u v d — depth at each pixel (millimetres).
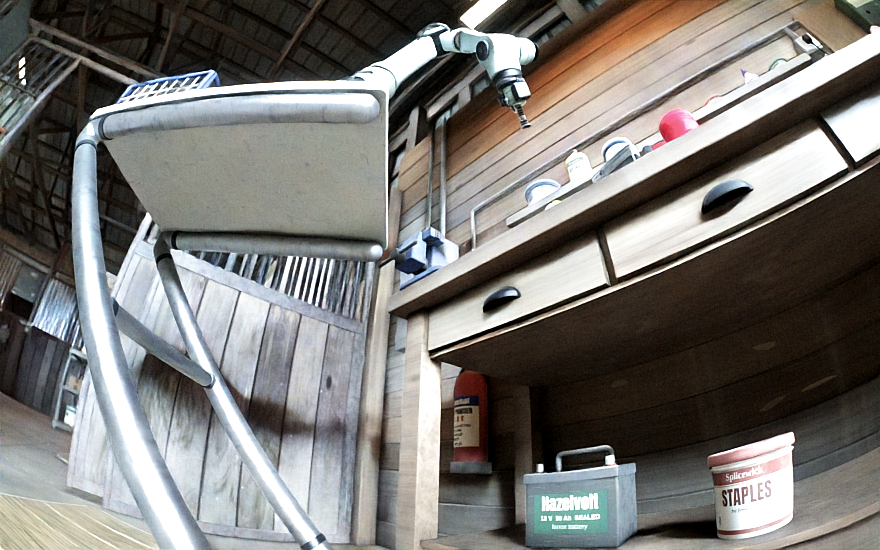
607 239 626
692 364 868
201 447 1256
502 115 2088
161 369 1257
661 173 523
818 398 529
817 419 511
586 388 1115
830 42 554
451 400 1565
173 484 261
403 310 996
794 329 646
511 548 578
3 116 805
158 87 2893
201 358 703
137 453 249
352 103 530
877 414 355
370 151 669
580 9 1913
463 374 1381
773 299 614
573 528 532
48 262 5598
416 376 887
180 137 602
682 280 556
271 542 1248
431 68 3018
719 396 769
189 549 217
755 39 871
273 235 894
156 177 693
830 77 266
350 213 829
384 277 2287
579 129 1547
